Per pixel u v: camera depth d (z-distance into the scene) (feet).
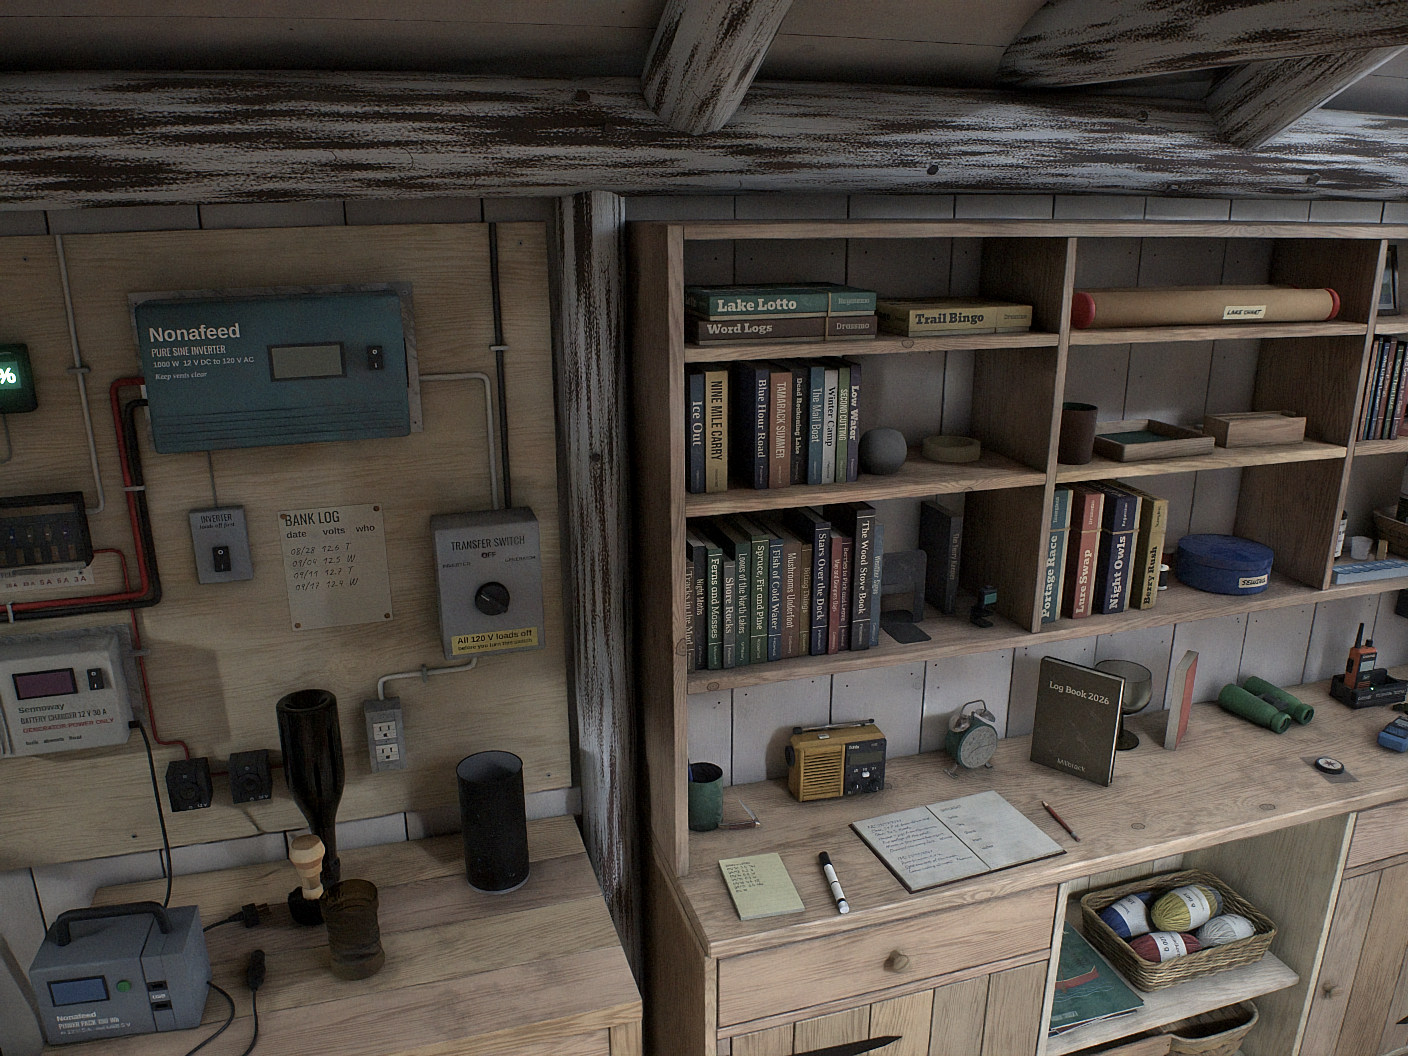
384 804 5.833
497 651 5.474
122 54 4.408
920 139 5.240
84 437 4.840
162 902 5.406
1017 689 7.025
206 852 5.668
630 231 5.250
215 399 4.712
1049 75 5.257
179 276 4.768
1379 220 6.820
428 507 5.429
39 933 5.514
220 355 4.665
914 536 6.435
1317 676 7.888
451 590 5.305
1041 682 6.622
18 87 4.109
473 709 5.828
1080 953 7.119
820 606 5.560
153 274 4.732
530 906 5.423
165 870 5.630
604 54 4.964
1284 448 6.206
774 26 4.197
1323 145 5.993
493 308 5.224
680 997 5.834
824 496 5.267
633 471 5.673
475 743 5.891
